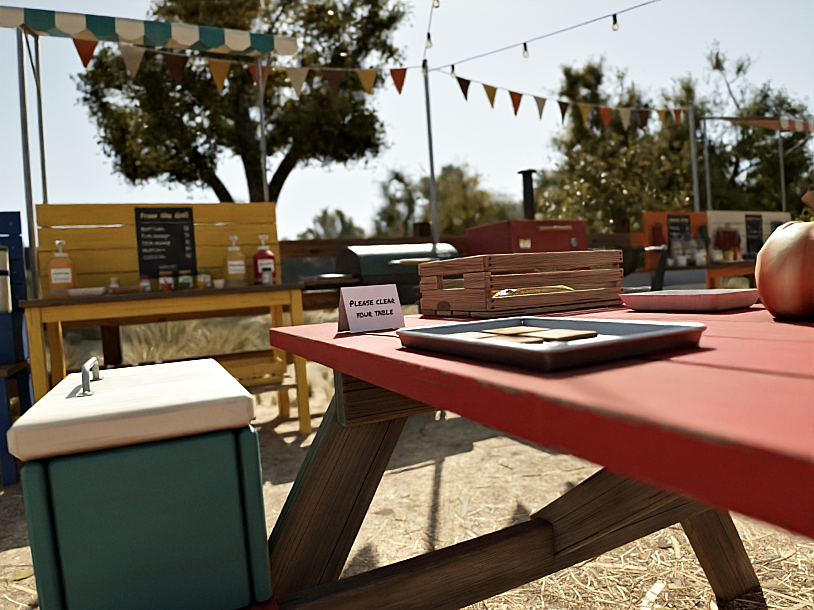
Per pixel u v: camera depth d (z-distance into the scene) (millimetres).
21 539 1834
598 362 426
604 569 1452
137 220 3165
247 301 2911
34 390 2462
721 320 694
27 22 2255
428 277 1196
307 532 783
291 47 2788
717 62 21140
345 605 726
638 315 854
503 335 615
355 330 865
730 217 5685
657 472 261
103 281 3089
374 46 23314
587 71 27962
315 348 808
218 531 612
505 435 2801
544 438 339
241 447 627
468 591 815
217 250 3374
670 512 1020
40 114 2952
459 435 2859
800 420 237
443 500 2013
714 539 1213
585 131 27613
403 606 765
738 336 528
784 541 1502
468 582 815
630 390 326
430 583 785
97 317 2588
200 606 603
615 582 1384
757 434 223
